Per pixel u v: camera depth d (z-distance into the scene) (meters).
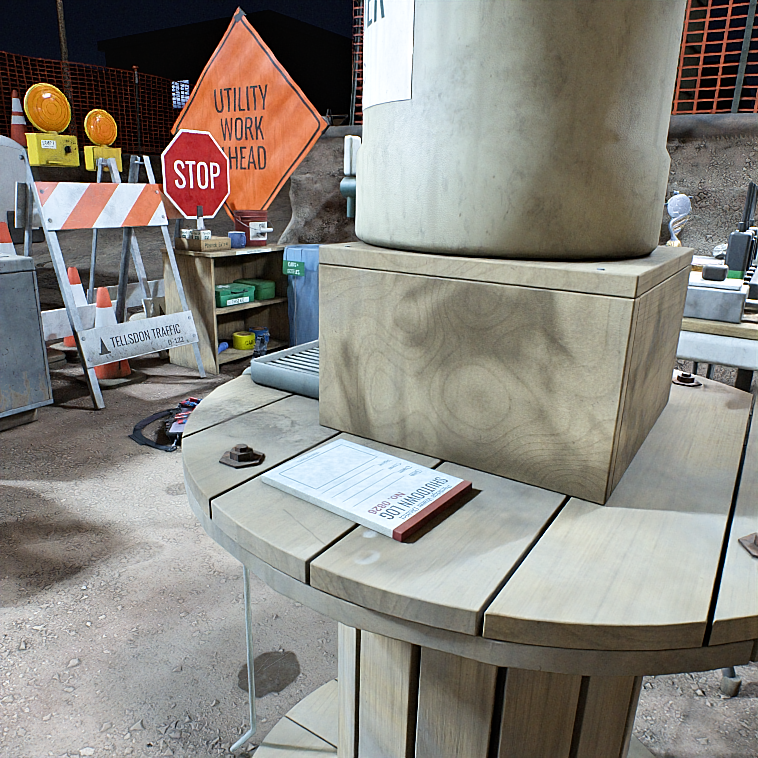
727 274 0.995
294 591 0.436
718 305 0.959
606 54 0.479
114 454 2.212
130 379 2.979
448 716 0.617
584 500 0.512
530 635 0.371
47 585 1.483
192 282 3.095
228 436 0.623
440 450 0.578
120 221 2.784
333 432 0.640
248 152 3.652
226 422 0.659
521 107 0.486
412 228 0.543
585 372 0.485
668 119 0.555
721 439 0.648
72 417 2.544
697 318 0.982
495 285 0.509
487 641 0.379
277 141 3.513
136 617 1.383
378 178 0.566
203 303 3.086
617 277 0.455
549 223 0.505
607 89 0.487
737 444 0.636
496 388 0.531
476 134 0.500
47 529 1.722
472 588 0.395
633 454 0.586
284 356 0.836
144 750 1.055
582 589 0.396
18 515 1.789
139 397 2.804
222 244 3.132
